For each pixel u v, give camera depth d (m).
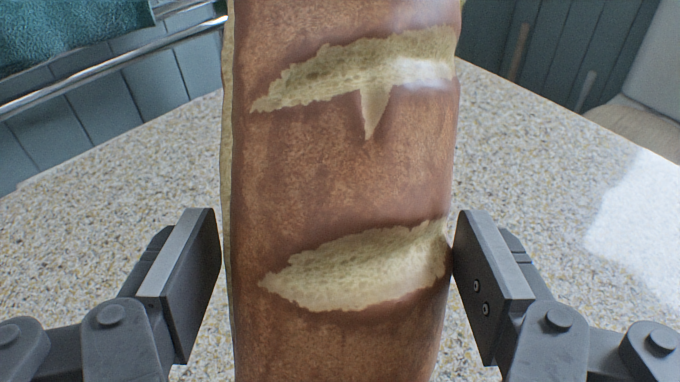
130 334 0.072
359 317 0.096
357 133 0.097
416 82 0.102
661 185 0.365
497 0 1.230
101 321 0.072
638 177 0.373
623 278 0.302
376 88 0.099
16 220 0.363
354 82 0.099
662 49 0.887
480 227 0.105
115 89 0.643
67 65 0.574
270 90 0.099
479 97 0.465
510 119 0.437
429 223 0.108
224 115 0.126
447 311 0.291
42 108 0.582
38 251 0.338
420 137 0.104
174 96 0.720
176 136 0.436
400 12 0.101
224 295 0.306
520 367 0.067
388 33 0.100
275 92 0.099
